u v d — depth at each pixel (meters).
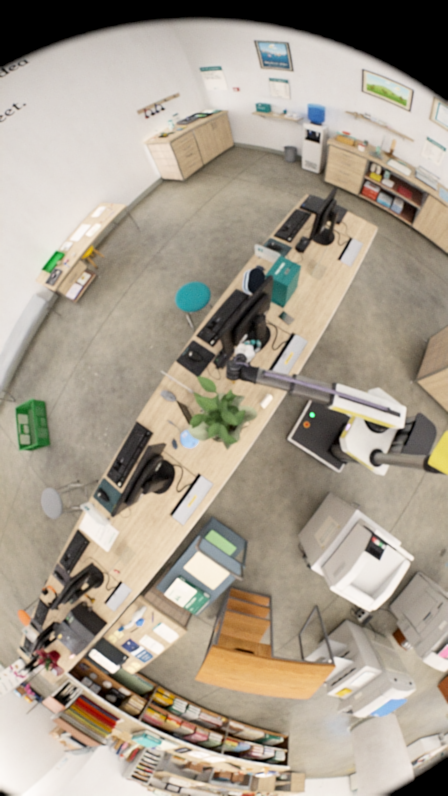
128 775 1.160
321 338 2.291
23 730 1.744
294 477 2.289
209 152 2.477
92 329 2.918
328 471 2.215
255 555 2.321
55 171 1.613
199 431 1.387
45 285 2.540
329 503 1.997
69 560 1.718
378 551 1.110
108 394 2.792
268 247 1.512
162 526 1.581
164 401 1.624
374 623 1.904
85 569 1.458
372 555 1.106
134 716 1.850
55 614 1.783
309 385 0.919
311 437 2.041
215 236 2.621
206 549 1.784
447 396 1.652
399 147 0.977
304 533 2.076
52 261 2.563
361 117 0.830
